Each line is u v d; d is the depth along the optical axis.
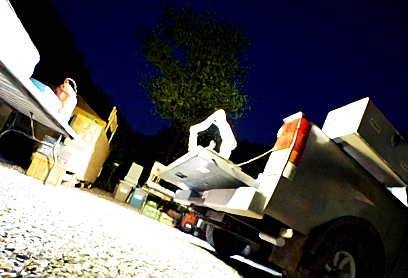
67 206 1.569
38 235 0.756
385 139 1.421
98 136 3.207
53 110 1.555
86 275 0.603
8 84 1.309
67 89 1.854
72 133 2.123
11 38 0.981
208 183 1.813
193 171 1.645
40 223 0.917
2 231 0.682
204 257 2.053
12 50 1.020
